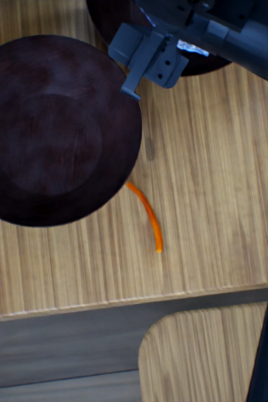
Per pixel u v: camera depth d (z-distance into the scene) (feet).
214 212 3.338
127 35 2.901
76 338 5.742
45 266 3.330
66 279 3.318
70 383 5.694
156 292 3.295
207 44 2.483
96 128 3.408
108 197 3.208
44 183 3.380
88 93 3.406
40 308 3.304
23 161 3.398
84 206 3.267
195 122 3.402
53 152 3.399
